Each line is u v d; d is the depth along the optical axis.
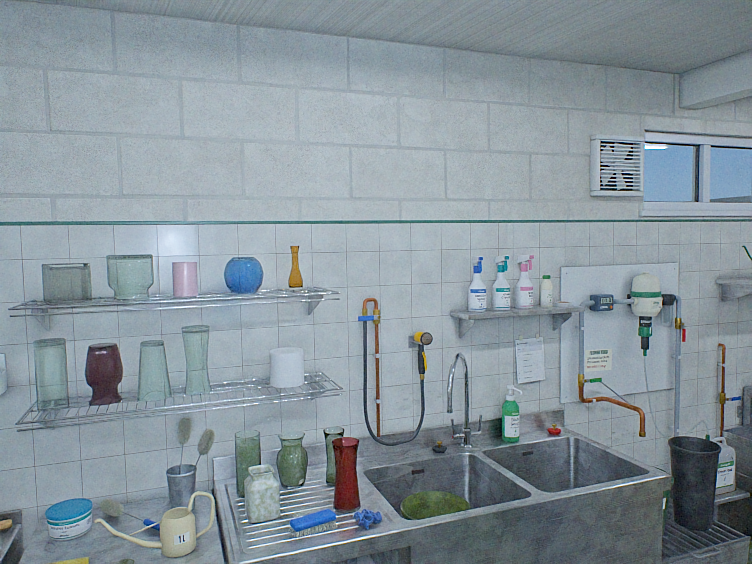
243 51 2.201
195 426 2.214
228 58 2.185
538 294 2.727
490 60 2.574
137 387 2.134
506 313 2.472
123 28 2.054
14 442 2.005
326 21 2.183
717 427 3.191
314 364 2.365
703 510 2.617
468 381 2.544
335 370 2.398
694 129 3.015
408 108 2.451
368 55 2.375
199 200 2.178
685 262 3.038
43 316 1.937
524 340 2.712
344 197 2.376
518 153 2.654
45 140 1.990
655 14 2.176
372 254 2.425
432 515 2.242
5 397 1.987
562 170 2.741
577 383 2.823
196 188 2.171
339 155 2.358
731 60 2.680
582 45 2.505
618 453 2.445
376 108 2.401
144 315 2.127
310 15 2.123
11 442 2.002
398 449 2.504
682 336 2.953
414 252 2.491
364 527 1.858
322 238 2.345
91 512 1.952
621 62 2.755
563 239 2.758
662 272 2.971
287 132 2.279
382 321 2.458
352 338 2.416
